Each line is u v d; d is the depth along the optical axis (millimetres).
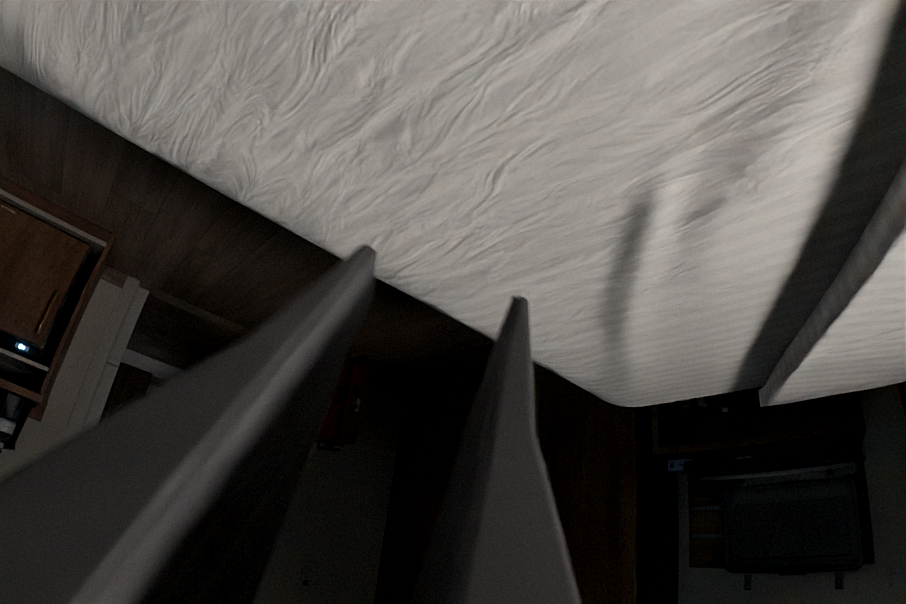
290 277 1809
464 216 350
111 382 1899
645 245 351
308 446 80
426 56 228
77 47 224
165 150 310
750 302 406
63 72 241
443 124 270
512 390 61
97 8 203
